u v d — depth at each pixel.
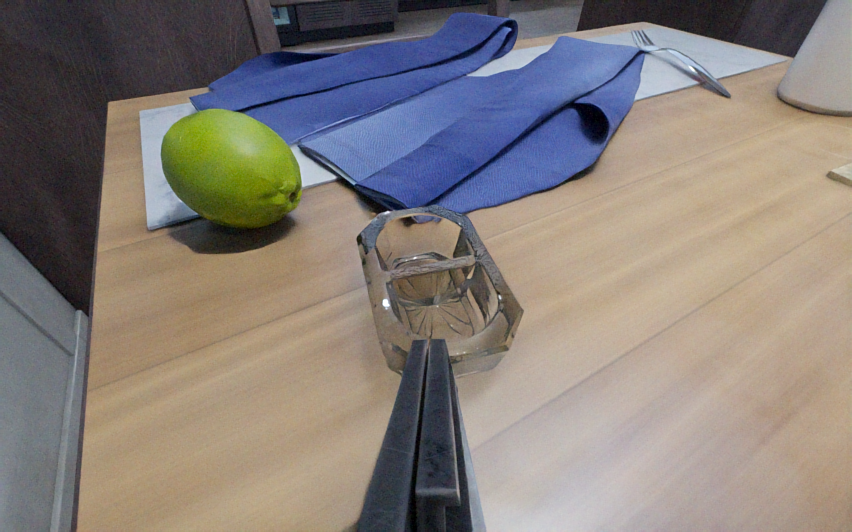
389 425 0.058
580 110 0.340
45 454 0.681
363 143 0.275
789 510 0.121
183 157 0.177
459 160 0.251
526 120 0.291
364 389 0.149
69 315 0.925
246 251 0.206
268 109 0.324
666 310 0.180
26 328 0.757
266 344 0.163
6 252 0.784
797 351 0.165
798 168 0.281
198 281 0.189
